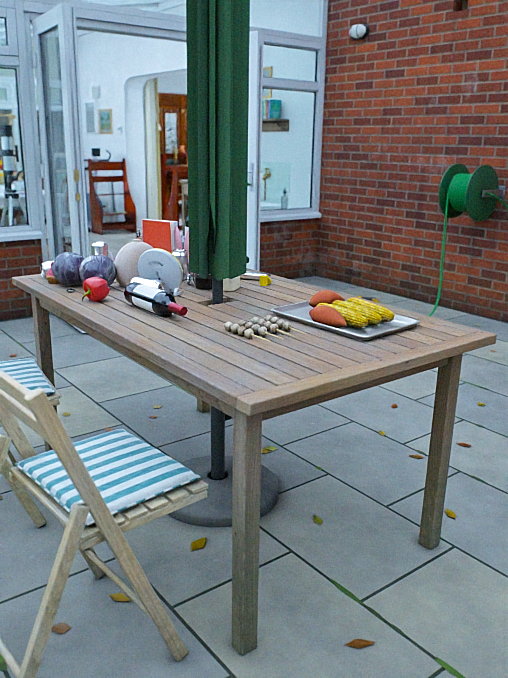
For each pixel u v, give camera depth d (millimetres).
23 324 4518
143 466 1570
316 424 2984
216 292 2138
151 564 1969
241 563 1541
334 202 6016
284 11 6107
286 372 1503
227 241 2023
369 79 5431
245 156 2014
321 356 1619
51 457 1615
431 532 2044
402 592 1864
